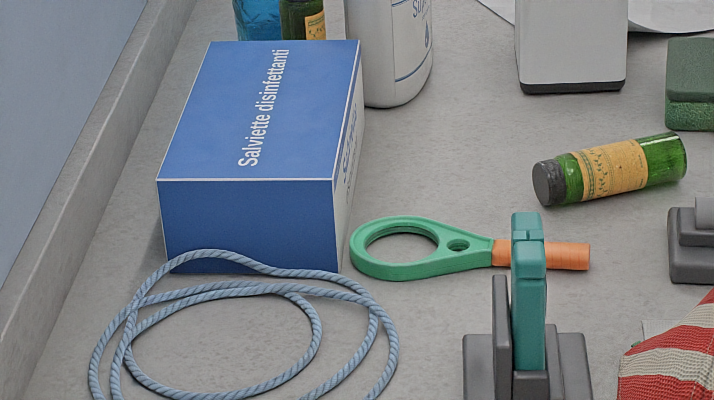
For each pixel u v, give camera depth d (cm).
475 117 109.9
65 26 97.4
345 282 91.4
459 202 99.6
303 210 90.6
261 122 96.0
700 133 106.0
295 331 87.9
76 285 93.4
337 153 92.0
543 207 98.4
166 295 90.8
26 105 89.4
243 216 91.2
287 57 104.3
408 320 88.2
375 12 107.3
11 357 81.8
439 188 101.3
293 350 86.3
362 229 95.2
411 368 84.2
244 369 85.0
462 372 83.6
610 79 111.1
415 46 110.6
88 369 85.8
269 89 100.1
